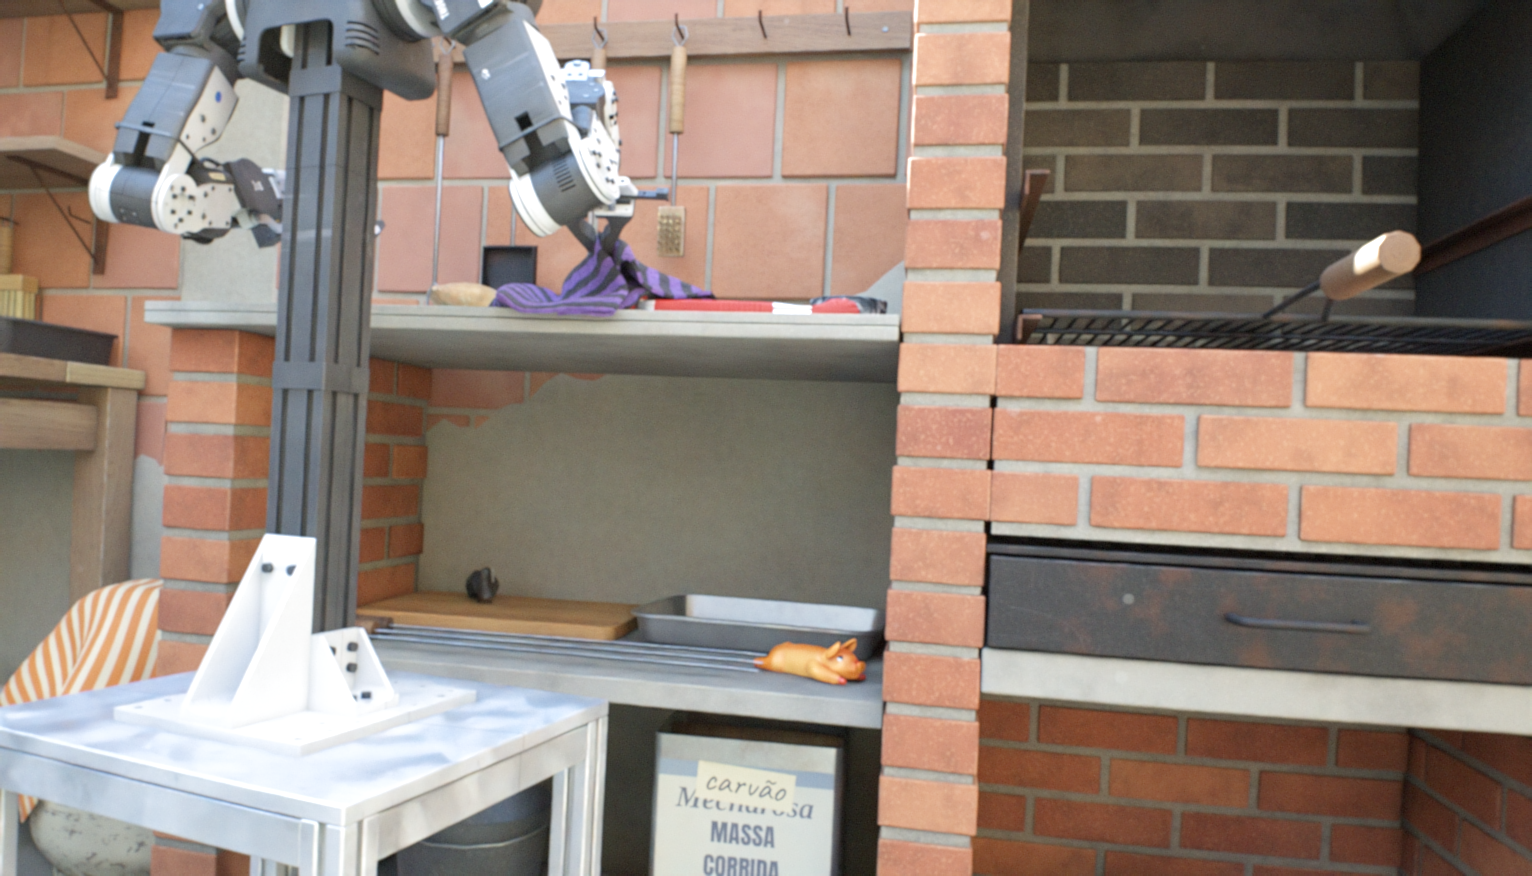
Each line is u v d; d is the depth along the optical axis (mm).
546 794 1552
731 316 1178
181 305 1315
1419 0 1448
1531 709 1025
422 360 1691
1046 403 1125
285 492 1007
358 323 1044
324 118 1009
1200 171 1519
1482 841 1237
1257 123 1505
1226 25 1551
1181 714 1513
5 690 1586
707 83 1772
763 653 1461
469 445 1836
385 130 1884
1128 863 1517
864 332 1148
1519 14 1203
